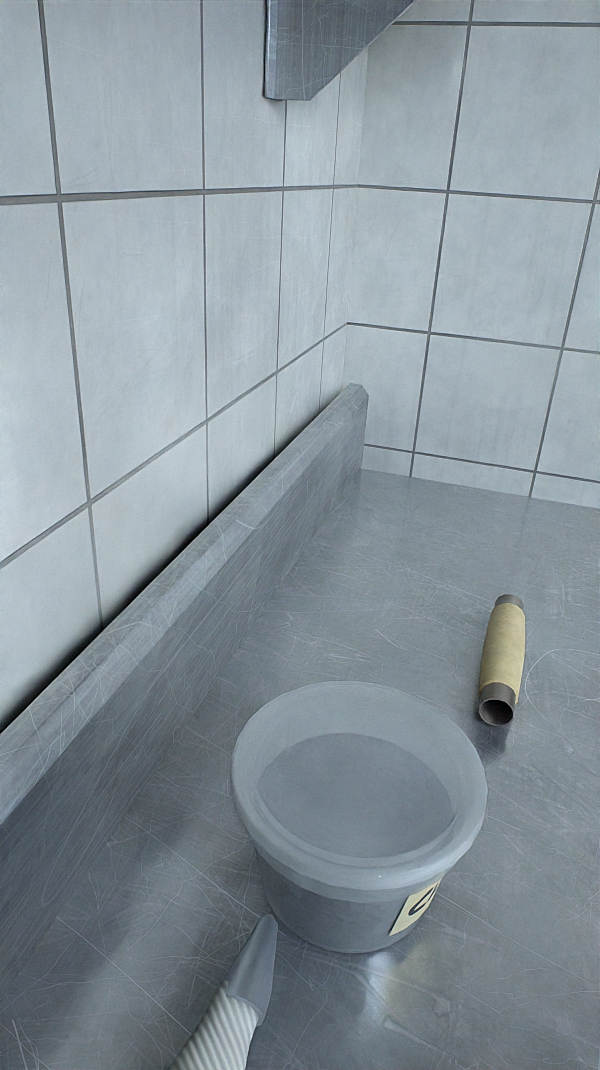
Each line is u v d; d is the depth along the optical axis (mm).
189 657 442
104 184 339
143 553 451
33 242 300
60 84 297
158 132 376
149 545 457
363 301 830
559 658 542
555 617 592
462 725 471
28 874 307
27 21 272
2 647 331
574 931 346
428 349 831
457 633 565
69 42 297
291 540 623
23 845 299
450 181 748
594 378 788
